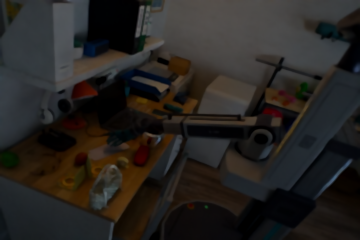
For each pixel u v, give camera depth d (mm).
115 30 1374
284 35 2323
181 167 1200
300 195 922
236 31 2428
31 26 858
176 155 2575
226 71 2668
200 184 2284
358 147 755
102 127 1502
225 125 1074
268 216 993
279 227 1026
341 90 693
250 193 986
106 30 1389
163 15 2450
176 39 2642
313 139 792
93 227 1098
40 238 1333
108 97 1530
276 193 923
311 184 883
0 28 929
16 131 1224
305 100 2442
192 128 1145
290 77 2508
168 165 2170
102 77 1727
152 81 2106
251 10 2294
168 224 1567
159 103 1949
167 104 1871
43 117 1084
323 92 714
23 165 1131
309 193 904
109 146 1375
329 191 2597
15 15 876
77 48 1163
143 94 1957
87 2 1328
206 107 2171
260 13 2285
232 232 1615
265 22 2312
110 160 1285
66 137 1335
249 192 986
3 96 1067
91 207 1010
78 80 1072
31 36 880
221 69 2673
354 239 2096
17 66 978
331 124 749
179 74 2433
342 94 697
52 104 1405
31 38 885
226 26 2430
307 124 776
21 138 1277
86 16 1369
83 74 1090
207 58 2654
